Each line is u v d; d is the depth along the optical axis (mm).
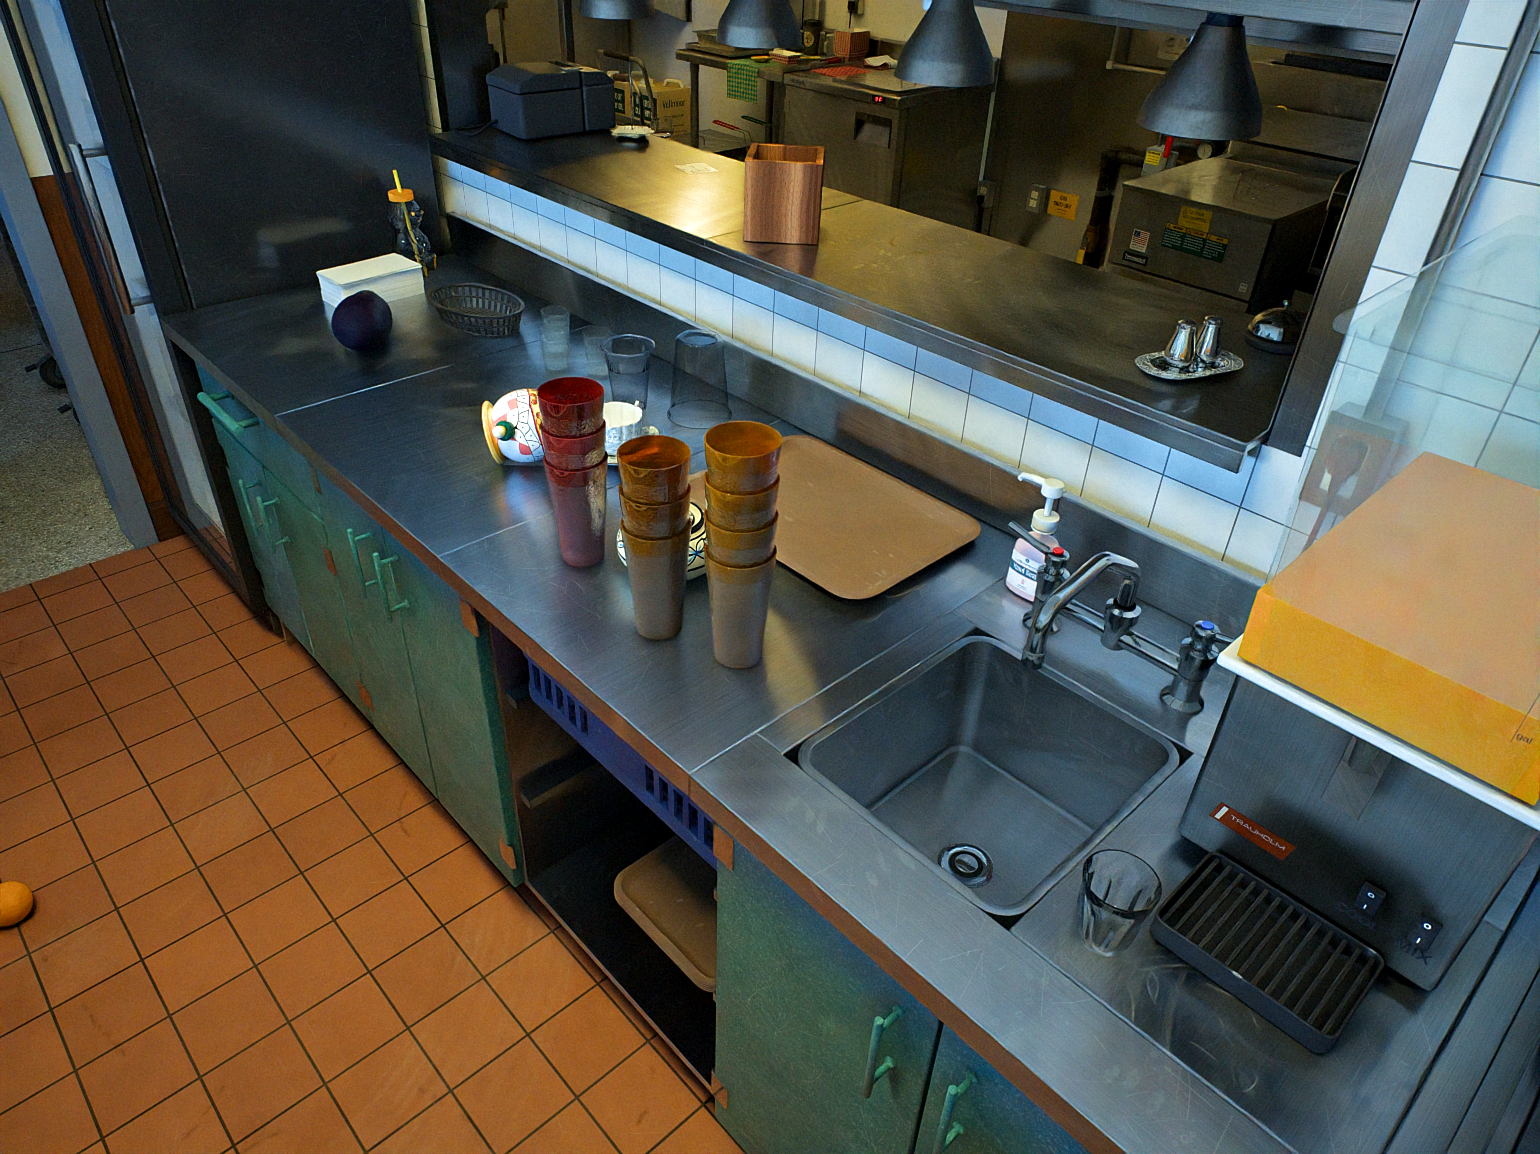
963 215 5038
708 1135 1711
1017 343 1455
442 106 2411
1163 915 995
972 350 1467
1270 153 3742
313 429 1780
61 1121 1699
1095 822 1334
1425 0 989
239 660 2660
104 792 2282
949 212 4952
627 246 2082
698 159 2270
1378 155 1065
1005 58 4709
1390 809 887
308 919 2030
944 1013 940
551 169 2163
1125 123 4413
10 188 2481
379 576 1707
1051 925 992
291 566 2284
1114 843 1078
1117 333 1497
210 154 2120
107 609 2819
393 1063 1796
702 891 1896
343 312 1947
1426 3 990
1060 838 1331
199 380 2298
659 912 1856
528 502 1603
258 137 2167
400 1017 1866
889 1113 1169
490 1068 1793
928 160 4682
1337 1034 875
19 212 2513
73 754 2373
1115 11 1548
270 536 2177
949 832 1334
